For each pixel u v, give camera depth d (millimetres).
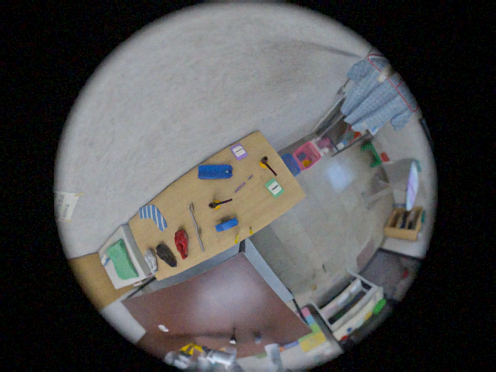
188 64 164
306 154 1493
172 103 243
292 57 247
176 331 493
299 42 181
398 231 984
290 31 138
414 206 853
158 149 361
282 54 228
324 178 1509
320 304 1202
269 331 520
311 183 1498
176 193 620
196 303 569
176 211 605
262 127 691
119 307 564
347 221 1414
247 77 290
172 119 294
